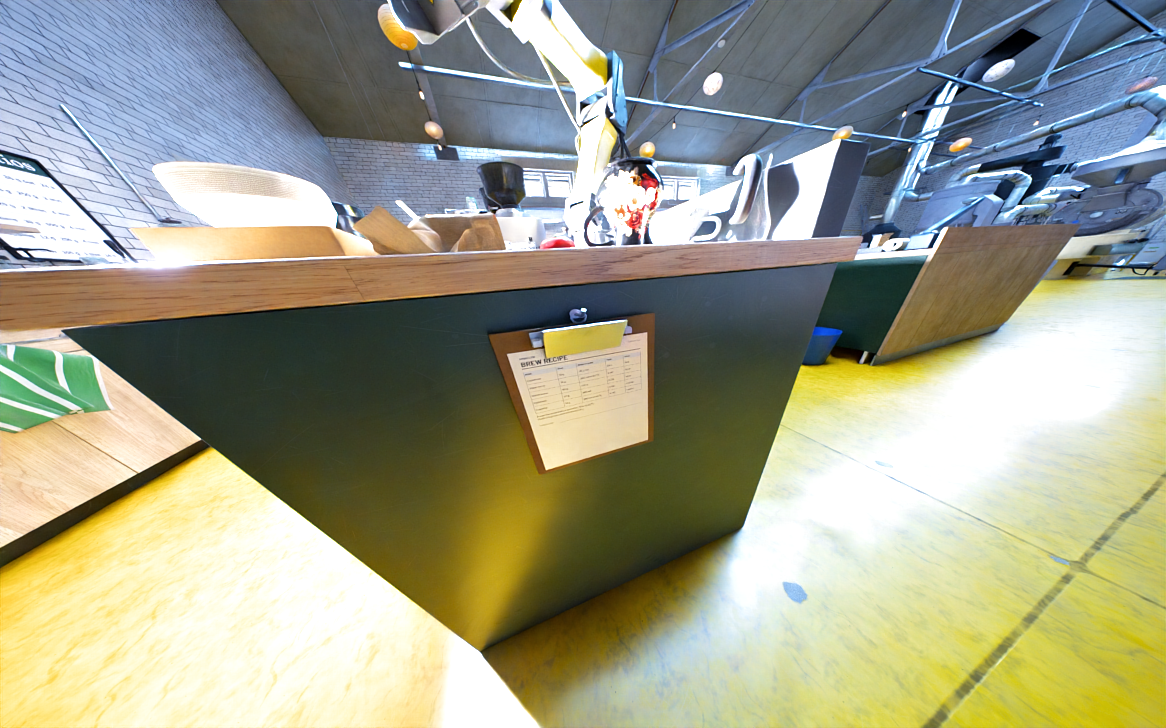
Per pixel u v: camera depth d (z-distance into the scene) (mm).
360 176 5493
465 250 304
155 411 1122
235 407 192
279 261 165
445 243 310
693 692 440
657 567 627
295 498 239
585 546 462
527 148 6183
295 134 4142
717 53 4993
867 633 493
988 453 900
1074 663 440
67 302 143
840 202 327
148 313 155
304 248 243
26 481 798
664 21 4368
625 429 336
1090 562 575
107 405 934
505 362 237
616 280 251
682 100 5770
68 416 907
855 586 565
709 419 415
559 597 519
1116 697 404
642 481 430
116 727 450
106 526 877
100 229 1597
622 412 320
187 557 747
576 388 278
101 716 464
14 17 1535
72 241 1470
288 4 3439
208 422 191
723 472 517
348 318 191
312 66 4069
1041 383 1320
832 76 5904
